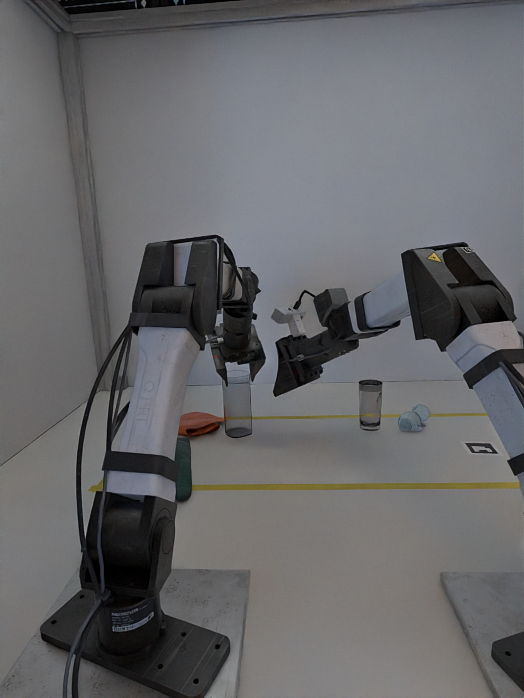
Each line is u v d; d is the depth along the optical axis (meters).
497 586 0.530
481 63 1.187
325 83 1.221
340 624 0.502
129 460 0.469
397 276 0.636
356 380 1.391
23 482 0.852
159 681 0.419
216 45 1.219
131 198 1.319
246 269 0.884
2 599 0.560
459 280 0.585
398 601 0.531
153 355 0.523
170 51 1.230
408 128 1.231
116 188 1.316
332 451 0.927
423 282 0.556
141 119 1.272
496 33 1.170
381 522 0.683
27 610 0.541
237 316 0.842
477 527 0.662
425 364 1.367
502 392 0.487
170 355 0.521
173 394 0.514
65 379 1.201
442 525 0.670
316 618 0.511
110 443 0.480
